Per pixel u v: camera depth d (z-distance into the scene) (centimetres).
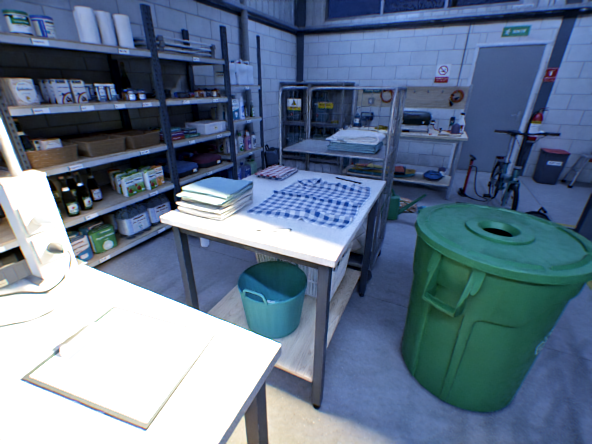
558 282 101.3
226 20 411.0
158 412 53.4
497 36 464.2
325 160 587.1
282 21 519.2
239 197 137.4
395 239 302.3
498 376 128.7
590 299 217.8
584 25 419.6
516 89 478.4
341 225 125.7
